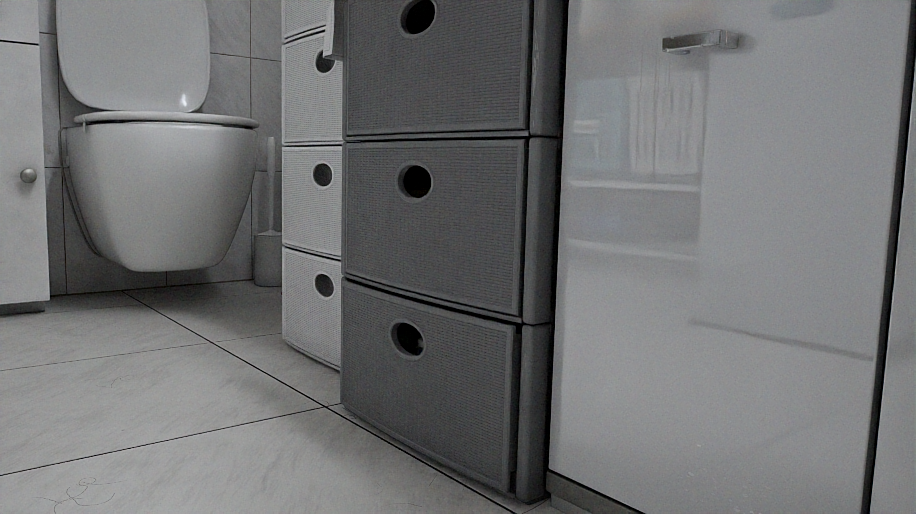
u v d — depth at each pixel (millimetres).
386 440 922
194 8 1906
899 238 475
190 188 1501
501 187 733
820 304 518
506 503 754
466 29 755
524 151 710
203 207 1547
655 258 628
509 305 736
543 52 686
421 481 802
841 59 497
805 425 532
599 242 676
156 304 1749
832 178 507
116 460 835
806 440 532
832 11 500
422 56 814
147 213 1507
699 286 595
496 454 755
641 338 644
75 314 1612
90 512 710
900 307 477
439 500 757
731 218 569
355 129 949
